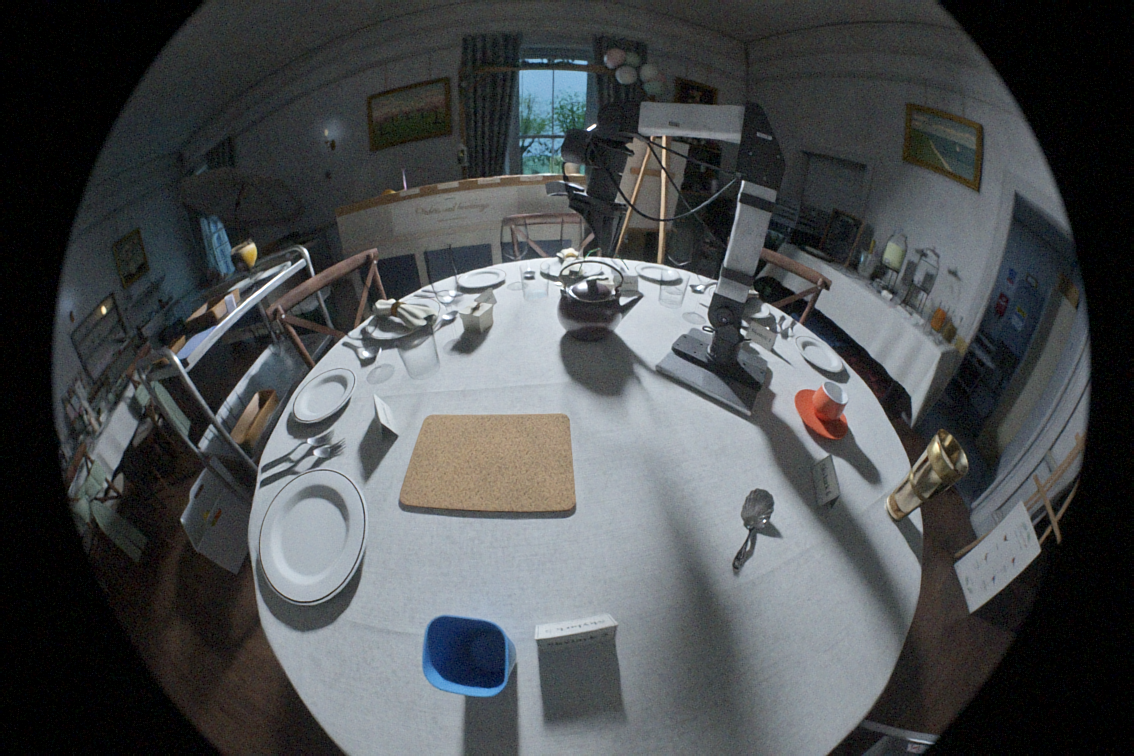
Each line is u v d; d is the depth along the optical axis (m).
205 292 1.345
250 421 0.616
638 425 0.443
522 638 0.213
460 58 1.834
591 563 0.282
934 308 1.011
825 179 1.888
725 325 0.464
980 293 0.551
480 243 1.306
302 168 2.077
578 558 0.287
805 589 0.220
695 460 0.390
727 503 0.333
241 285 0.688
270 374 0.824
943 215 0.714
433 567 0.264
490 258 1.359
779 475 0.358
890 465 0.332
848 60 0.778
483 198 1.169
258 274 0.718
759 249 0.384
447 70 1.899
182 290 1.688
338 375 0.495
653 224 1.742
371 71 1.629
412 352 0.580
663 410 0.468
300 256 2.545
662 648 0.202
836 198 1.847
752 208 0.352
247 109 1.119
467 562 0.275
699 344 0.583
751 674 0.157
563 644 0.199
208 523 0.459
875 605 0.162
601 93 2.294
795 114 1.764
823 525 0.282
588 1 1.425
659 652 0.199
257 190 1.514
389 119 2.088
